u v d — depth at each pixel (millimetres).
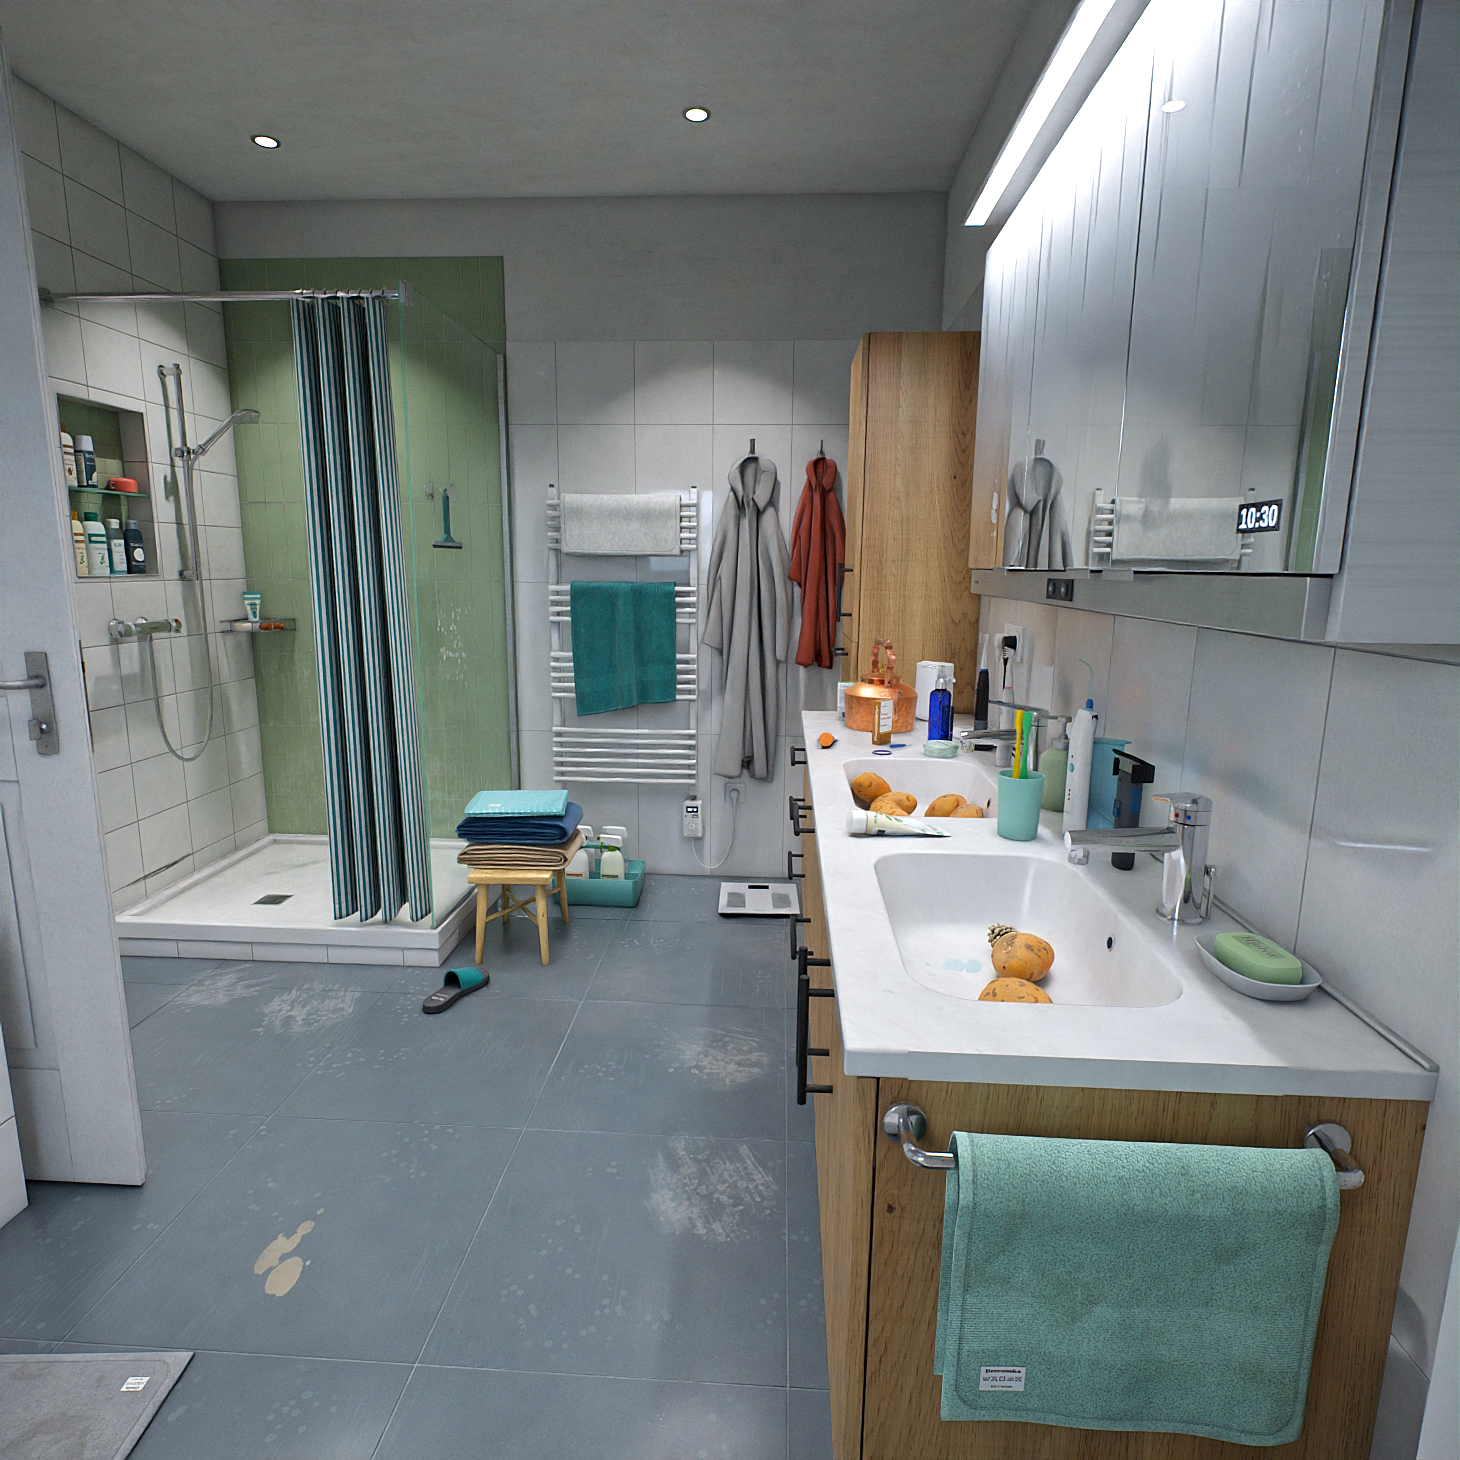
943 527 2438
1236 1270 702
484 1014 2500
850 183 3068
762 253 3199
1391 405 648
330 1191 1792
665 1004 2568
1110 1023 809
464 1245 1654
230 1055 2280
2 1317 1487
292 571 3510
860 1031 790
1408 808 777
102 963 1703
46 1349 1427
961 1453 835
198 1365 1402
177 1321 1482
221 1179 1823
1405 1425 765
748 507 3316
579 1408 1337
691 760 3465
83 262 2681
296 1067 2229
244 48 2297
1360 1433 806
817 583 3325
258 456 3436
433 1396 1354
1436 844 743
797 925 3142
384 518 2516
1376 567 669
